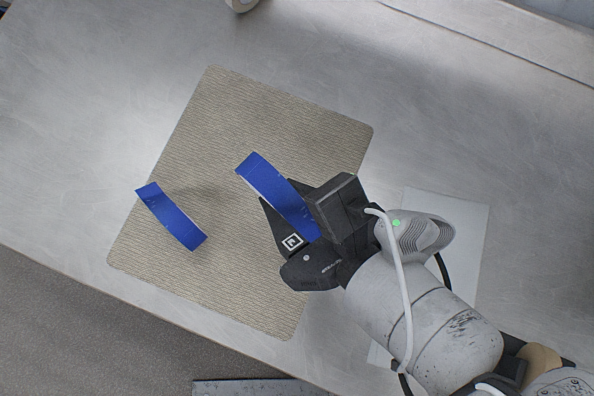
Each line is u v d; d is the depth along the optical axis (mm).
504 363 578
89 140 671
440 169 679
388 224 286
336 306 623
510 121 703
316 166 670
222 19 732
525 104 712
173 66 707
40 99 686
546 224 663
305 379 598
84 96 689
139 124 681
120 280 622
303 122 688
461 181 675
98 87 694
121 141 673
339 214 324
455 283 634
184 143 672
